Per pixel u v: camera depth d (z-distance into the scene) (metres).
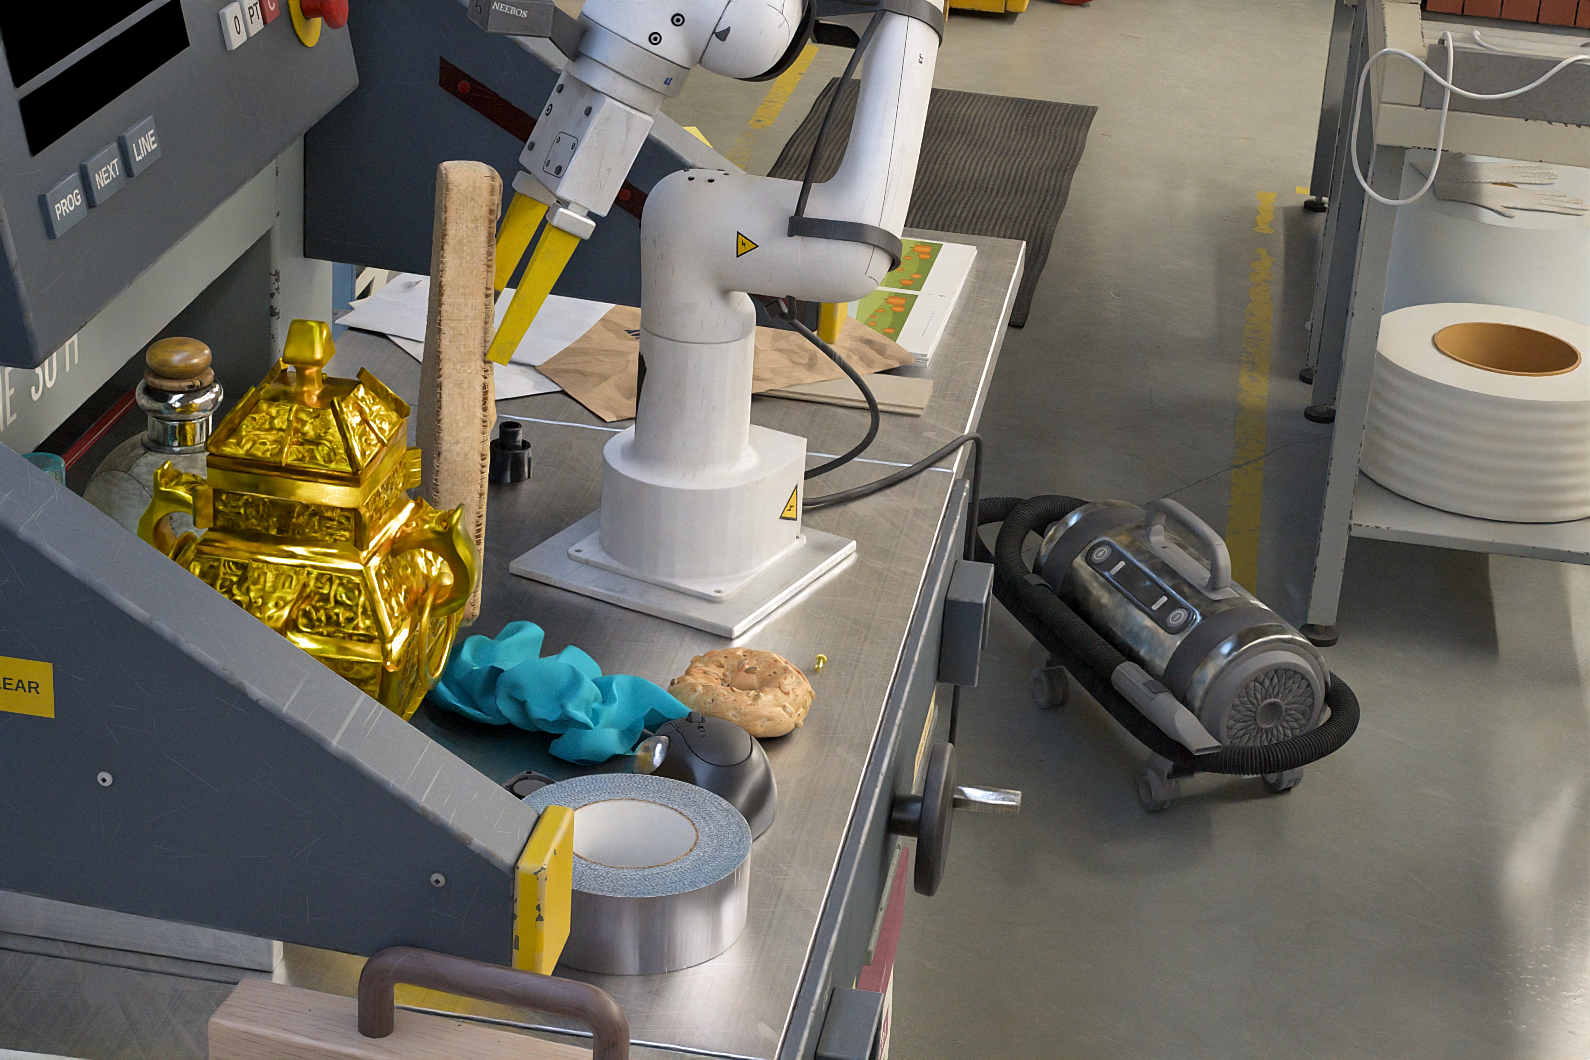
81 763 1.482
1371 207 3.991
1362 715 4.055
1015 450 4.841
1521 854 3.731
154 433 1.821
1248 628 3.669
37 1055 1.555
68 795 1.491
